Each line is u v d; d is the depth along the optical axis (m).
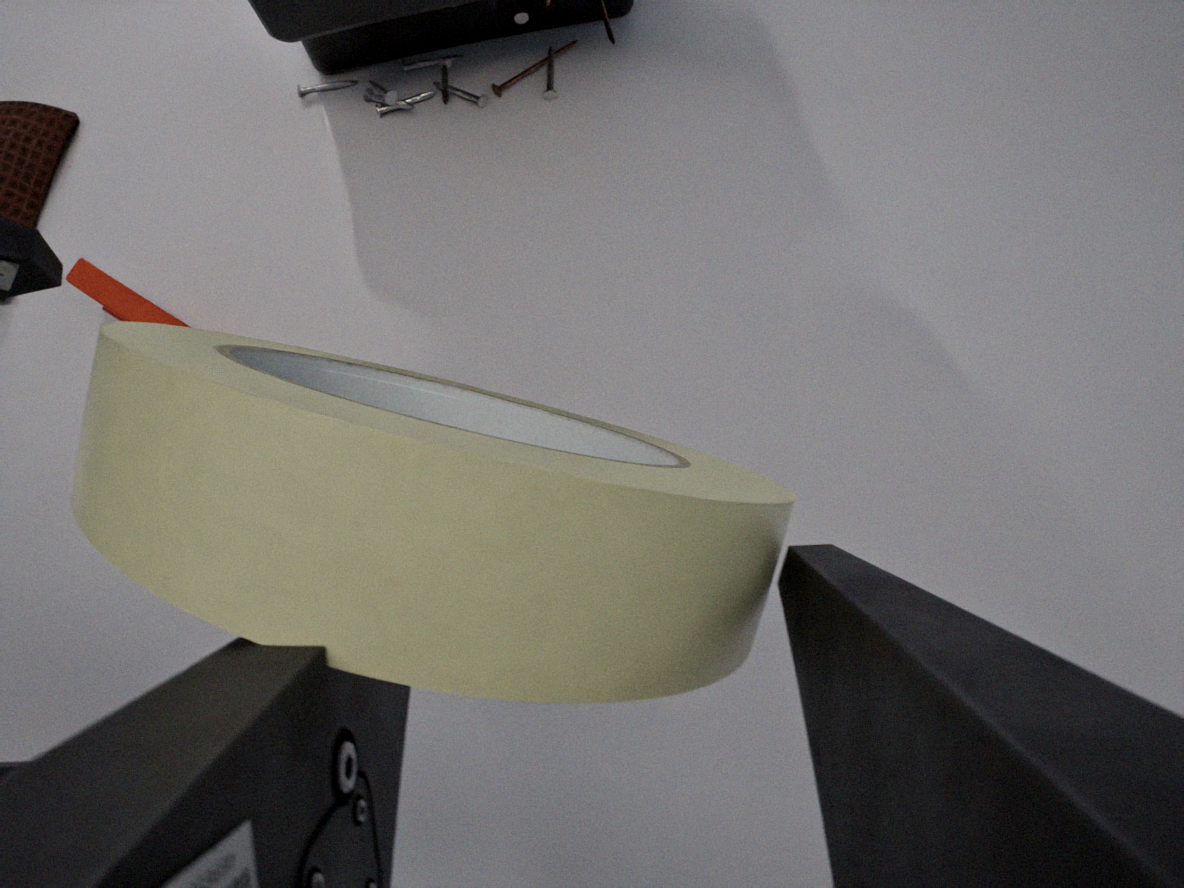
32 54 0.467
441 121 0.429
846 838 0.079
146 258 0.409
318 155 0.425
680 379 0.379
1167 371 0.374
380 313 0.394
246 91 0.442
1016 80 0.434
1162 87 0.434
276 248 0.407
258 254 0.406
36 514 0.366
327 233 0.409
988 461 0.363
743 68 0.436
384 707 0.091
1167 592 0.339
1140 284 0.390
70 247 0.414
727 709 0.333
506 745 0.331
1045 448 0.364
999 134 0.421
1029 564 0.347
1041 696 0.052
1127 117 0.426
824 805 0.089
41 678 0.340
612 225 0.405
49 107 0.423
